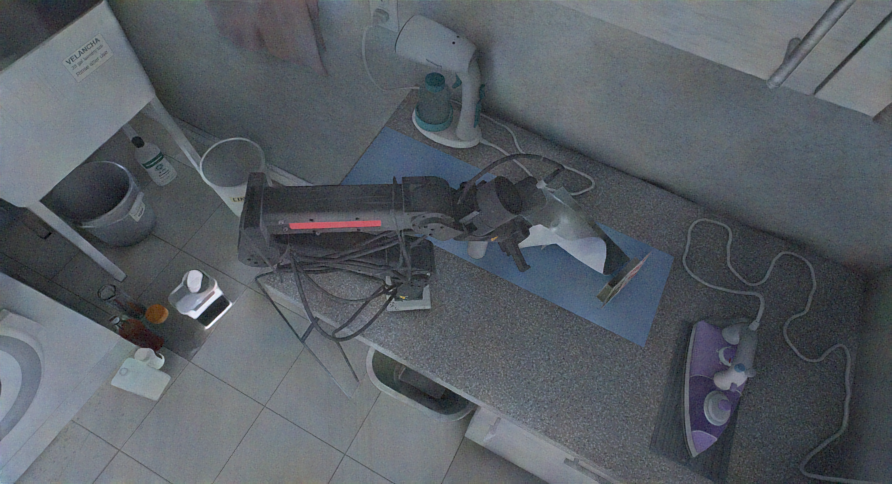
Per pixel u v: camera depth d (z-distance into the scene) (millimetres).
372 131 1490
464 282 964
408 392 1750
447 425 1710
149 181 2106
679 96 907
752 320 825
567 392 876
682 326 938
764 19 458
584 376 890
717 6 467
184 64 1719
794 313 965
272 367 1773
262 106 1692
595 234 882
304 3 1060
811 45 417
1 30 1567
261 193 640
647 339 927
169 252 1960
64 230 1578
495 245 1004
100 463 1610
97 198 1950
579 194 1071
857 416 888
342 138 1607
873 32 434
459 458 1663
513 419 853
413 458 1656
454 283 962
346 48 1244
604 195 1073
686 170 1036
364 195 661
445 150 1109
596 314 945
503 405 861
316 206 645
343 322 916
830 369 917
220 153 1914
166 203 2061
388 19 1084
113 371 1742
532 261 991
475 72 949
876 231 941
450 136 1106
